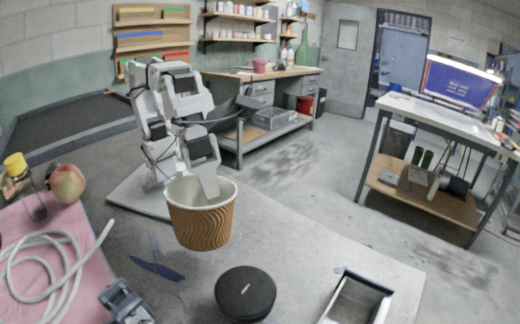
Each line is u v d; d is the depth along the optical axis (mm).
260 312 197
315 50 3702
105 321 180
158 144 358
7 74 730
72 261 240
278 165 2323
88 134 612
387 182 1685
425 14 2574
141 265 270
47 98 1046
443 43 2574
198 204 306
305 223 378
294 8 2648
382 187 1659
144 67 278
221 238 253
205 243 242
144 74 280
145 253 291
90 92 1233
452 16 2287
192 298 240
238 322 203
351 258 309
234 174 2132
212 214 230
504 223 1413
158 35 1541
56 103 1045
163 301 229
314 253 320
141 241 310
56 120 808
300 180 2102
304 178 2135
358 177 2189
